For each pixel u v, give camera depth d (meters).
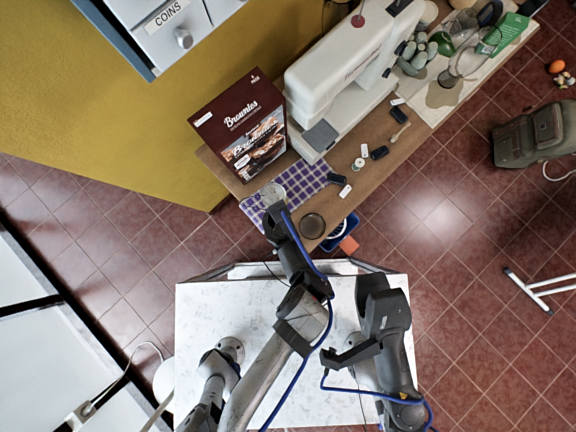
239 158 0.557
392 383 0.412
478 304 1.436
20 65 0.348
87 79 0.424
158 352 1.405
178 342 0.722
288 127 0.684
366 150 0.751
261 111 0.471
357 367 0.593
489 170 1.529
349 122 0.686
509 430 1.359
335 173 0.744
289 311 0.336
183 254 1.469
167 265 1.461
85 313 1.429
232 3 0.329
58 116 0.436
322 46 0.477
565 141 1.163
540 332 1.419
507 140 1.414
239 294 0.738
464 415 1.369
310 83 0.468
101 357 1.359
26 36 0.330
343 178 0.732
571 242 1.478
